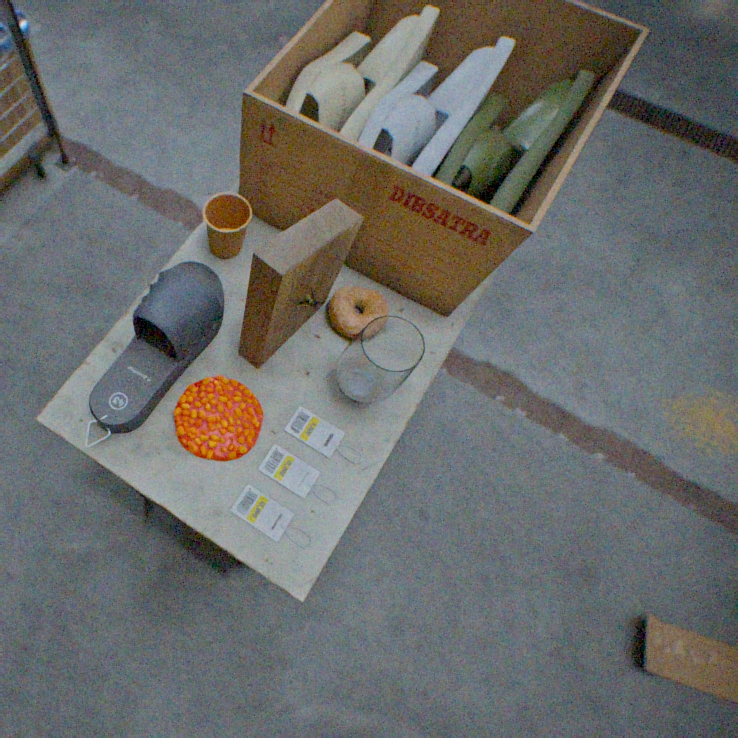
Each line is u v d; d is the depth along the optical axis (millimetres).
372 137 500
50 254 1495
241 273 570
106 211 1549
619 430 1317
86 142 1641
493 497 1257
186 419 501
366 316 521
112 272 1475
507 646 1144
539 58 551
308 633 1152
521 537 1225
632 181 1595
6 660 1131
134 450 500
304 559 466
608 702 1107
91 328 1413
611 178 1599
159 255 1495
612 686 1118
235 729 1087
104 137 1649
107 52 1781
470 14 554
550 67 552
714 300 1450
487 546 1218
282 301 406
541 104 511
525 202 506
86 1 1871
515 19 535
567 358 1387
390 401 518
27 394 1346
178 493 486
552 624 1160
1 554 1208
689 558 1210
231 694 1110
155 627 1155
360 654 1137
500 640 1148
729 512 1247
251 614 1165
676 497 1259
